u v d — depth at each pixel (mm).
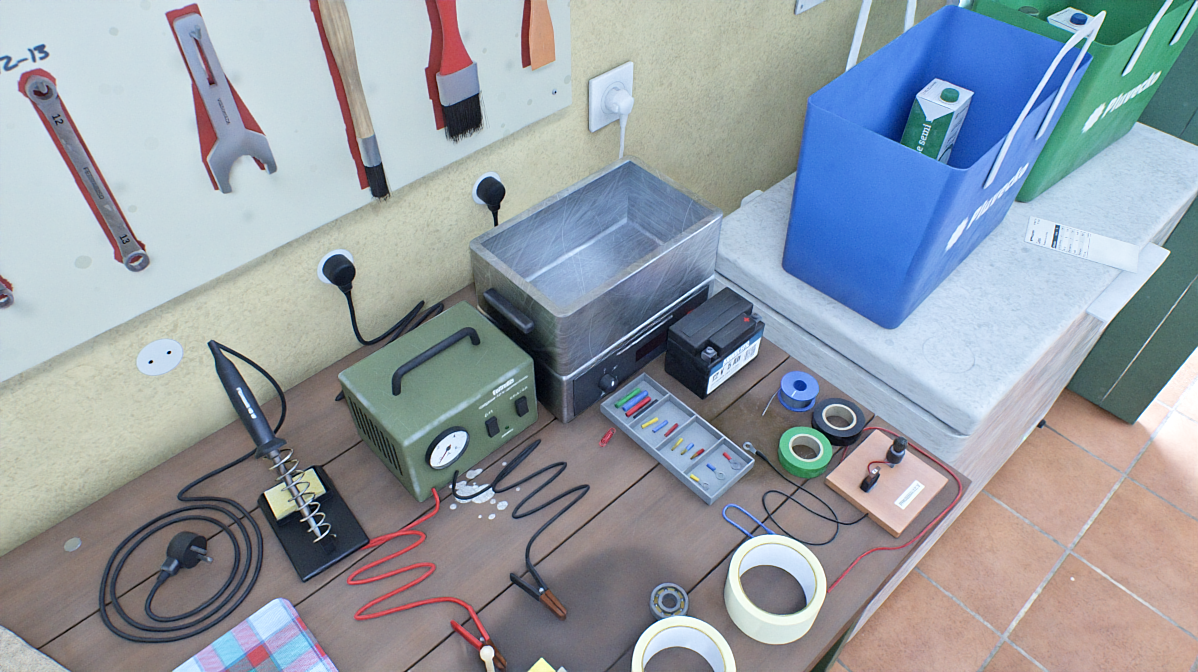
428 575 874
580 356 932
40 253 720
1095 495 1989
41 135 668
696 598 860
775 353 1097
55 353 781
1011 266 1293
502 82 987
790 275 1276
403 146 935
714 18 1276
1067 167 1416
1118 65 1238
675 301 1027
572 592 864
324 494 919
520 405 947
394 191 1018
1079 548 1892
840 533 913
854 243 1142
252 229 857
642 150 1338
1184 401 2191
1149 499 1983
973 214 1138
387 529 914
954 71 1307
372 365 914
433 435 868
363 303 1088
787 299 1257
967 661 1712
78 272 753
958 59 1293
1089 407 2175
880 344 1177
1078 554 1882
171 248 805
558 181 1231
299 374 1079
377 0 811
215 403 1007
